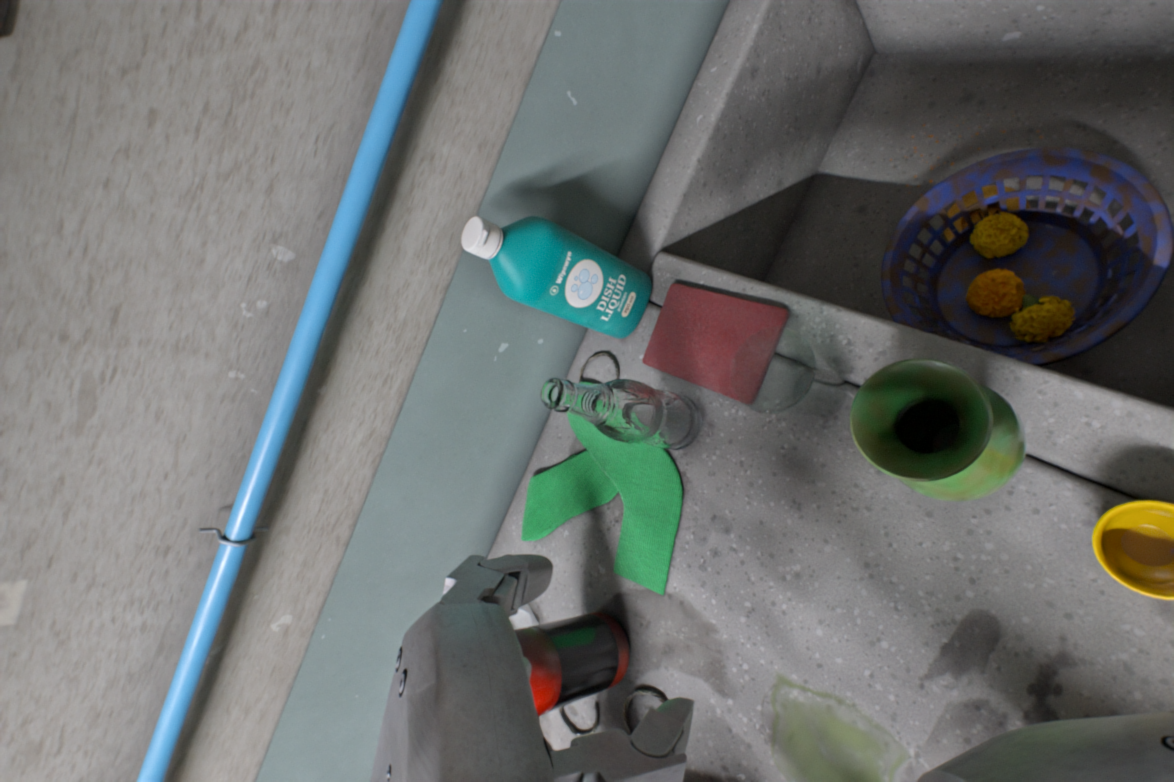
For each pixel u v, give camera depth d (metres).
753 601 0.478
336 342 0.493
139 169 0.361
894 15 0.680
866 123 0.755
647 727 0.194
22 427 0.374
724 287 0.559
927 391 0.277
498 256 0.483
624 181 0.638
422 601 0.697
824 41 0.682
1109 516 0.310
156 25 0.339
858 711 0.409
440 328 0.555
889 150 0.727
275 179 0.413
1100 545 0.314
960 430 0.265
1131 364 0.530
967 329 0.625
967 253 0.639
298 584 0.569
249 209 0.410
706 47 0.638
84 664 0.462
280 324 0.456
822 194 0.780
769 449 0.494
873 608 0.415
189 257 0.397
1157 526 0.319
